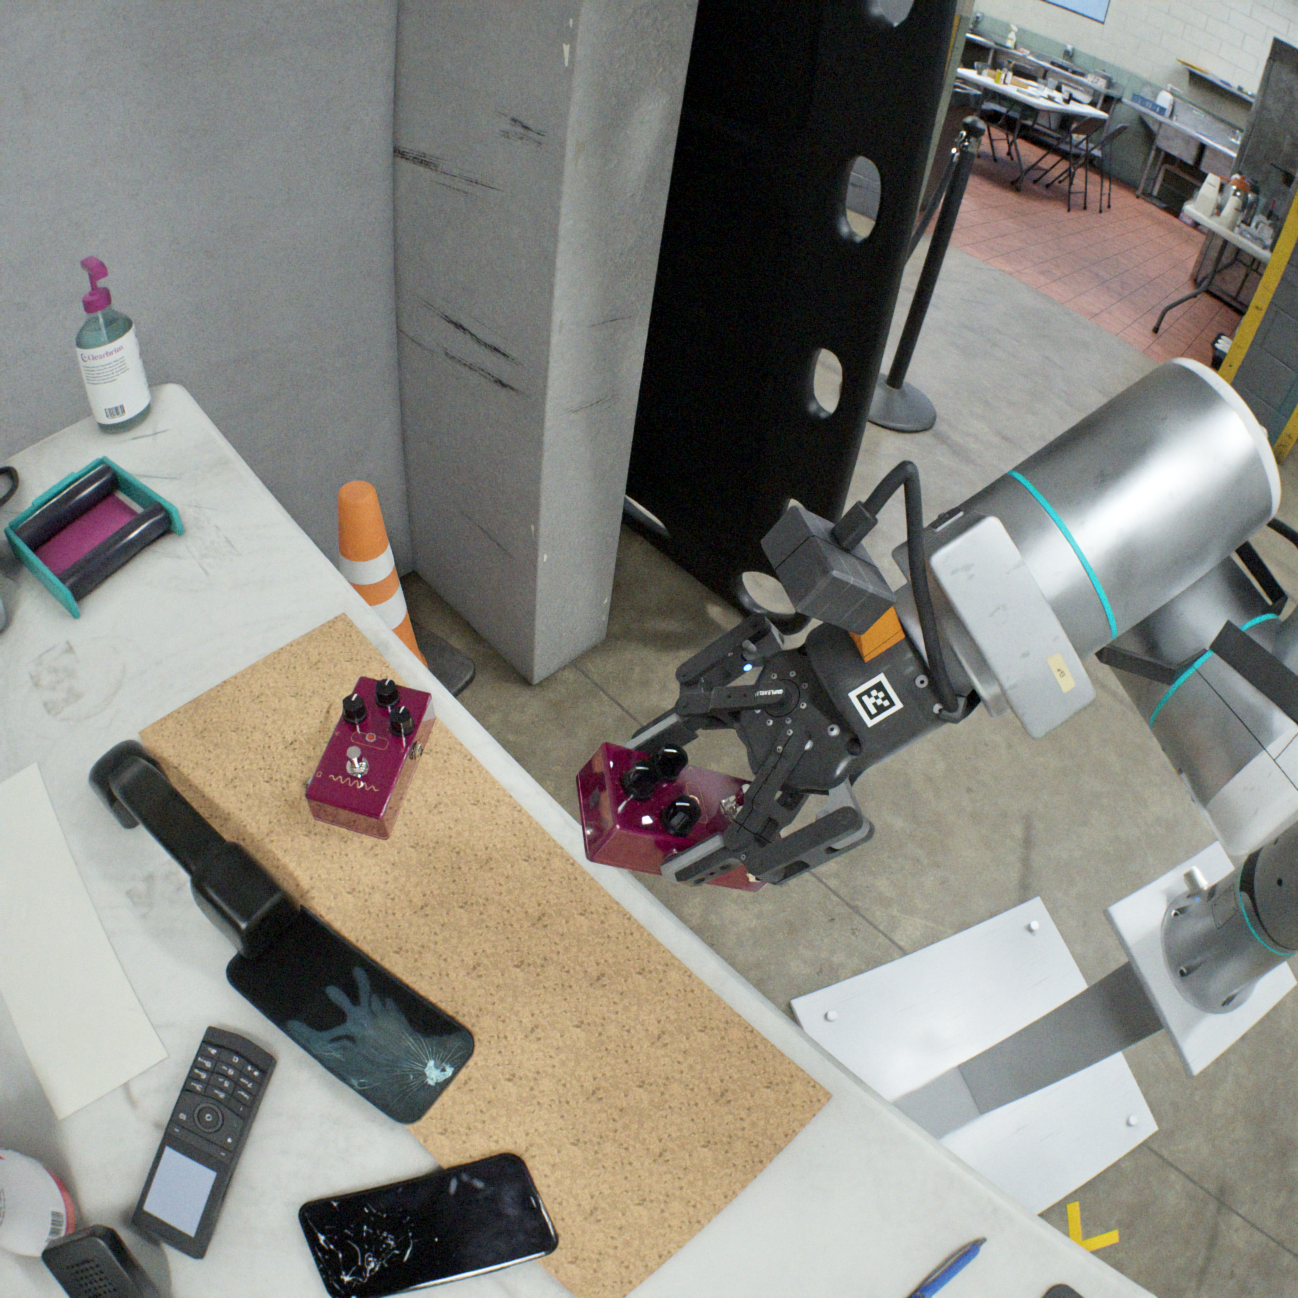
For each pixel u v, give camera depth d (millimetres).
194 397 1107
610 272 1050
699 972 518
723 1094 457
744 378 1364
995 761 1593
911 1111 1089
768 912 1326
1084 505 332
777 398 1322
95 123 721
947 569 329
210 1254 331
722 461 1540
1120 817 1525
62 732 557
